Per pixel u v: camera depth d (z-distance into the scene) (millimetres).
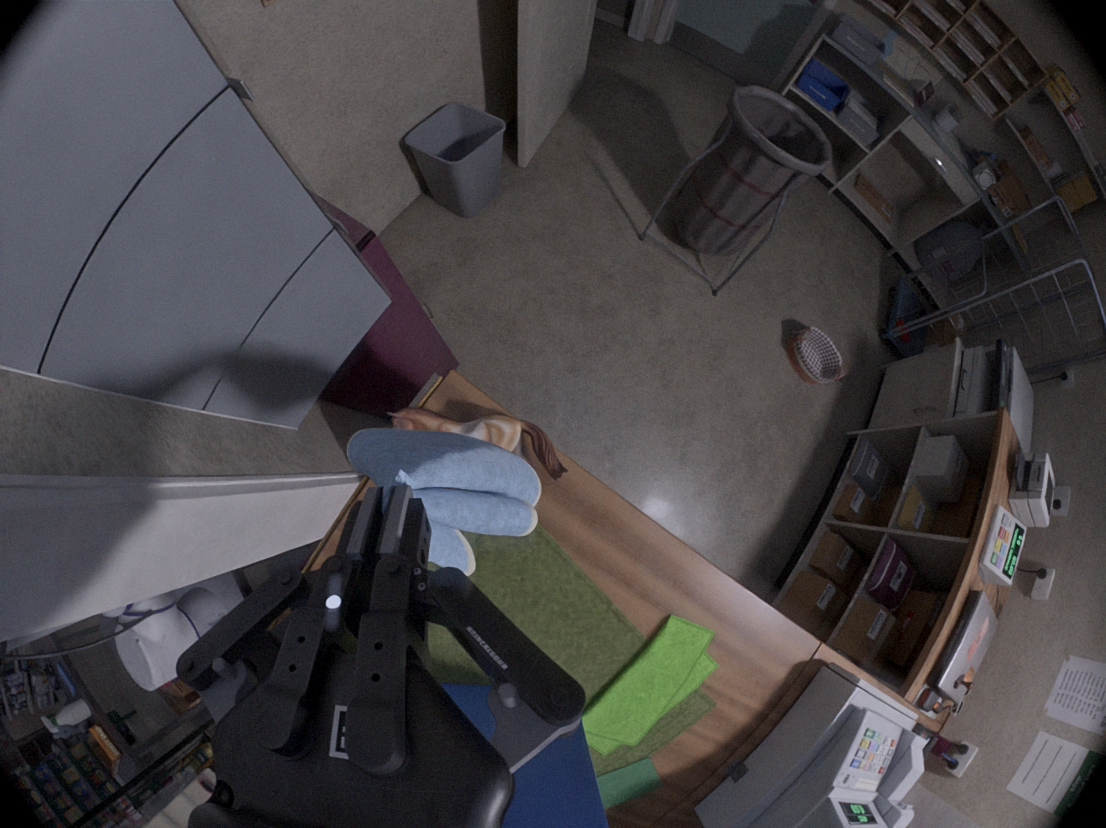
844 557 1249
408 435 245
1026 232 856
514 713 75
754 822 350
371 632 81
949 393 999
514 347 1495
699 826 452
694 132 1719
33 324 77
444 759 59
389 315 785
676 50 1857
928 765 434
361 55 730
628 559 524
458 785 54
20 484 54
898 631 815
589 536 526
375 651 77
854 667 515
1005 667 410
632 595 518
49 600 67
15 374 70
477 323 1499
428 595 104
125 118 73
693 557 530
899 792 257
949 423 911
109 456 133
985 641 477
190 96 103
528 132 1386
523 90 1119
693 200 1271
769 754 443
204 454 242
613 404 1490
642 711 486
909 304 1541
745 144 874
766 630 520
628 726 481
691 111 1748
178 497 178
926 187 1370
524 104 1194
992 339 1123
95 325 131
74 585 89
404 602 96
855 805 263
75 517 89
